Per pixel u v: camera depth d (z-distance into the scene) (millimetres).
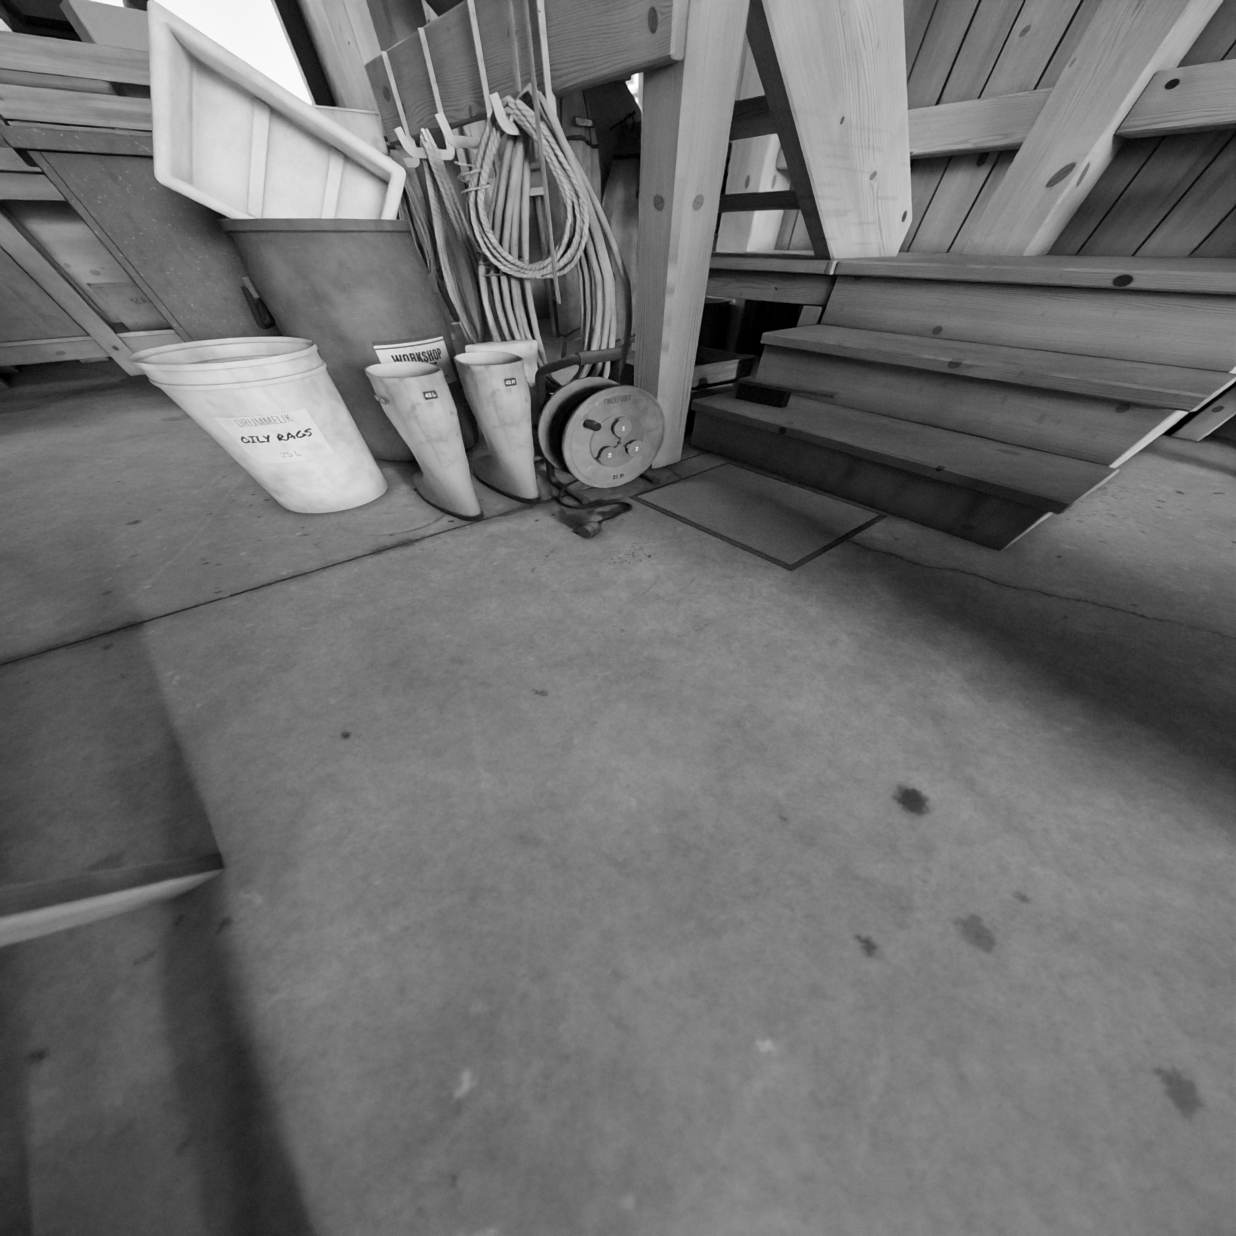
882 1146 313
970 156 1425
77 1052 350
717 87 634
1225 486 1128
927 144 1397
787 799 506
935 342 1065
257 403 790
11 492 1121
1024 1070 341
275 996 376
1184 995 375
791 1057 347
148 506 1061
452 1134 318
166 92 694
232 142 815
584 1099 331
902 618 744
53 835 478
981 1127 320
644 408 953
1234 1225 288
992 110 1267
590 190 812
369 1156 310
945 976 385
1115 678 642
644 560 879
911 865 453
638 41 602
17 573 851
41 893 298
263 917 420
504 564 869
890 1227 288
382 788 517
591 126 1114
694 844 469
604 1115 325
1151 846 466
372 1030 360
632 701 613
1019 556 886
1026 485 797
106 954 398
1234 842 469
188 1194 298
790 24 721
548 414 950
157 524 994
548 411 945
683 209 734
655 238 789
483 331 1265
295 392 814
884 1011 368
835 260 1158
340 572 850
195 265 1112
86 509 1050
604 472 1038
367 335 959
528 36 557
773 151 1671
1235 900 428
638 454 1026
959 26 1291
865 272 1119
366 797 509
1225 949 399
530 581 826
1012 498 806
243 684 638
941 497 917
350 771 534
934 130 1369
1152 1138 316
